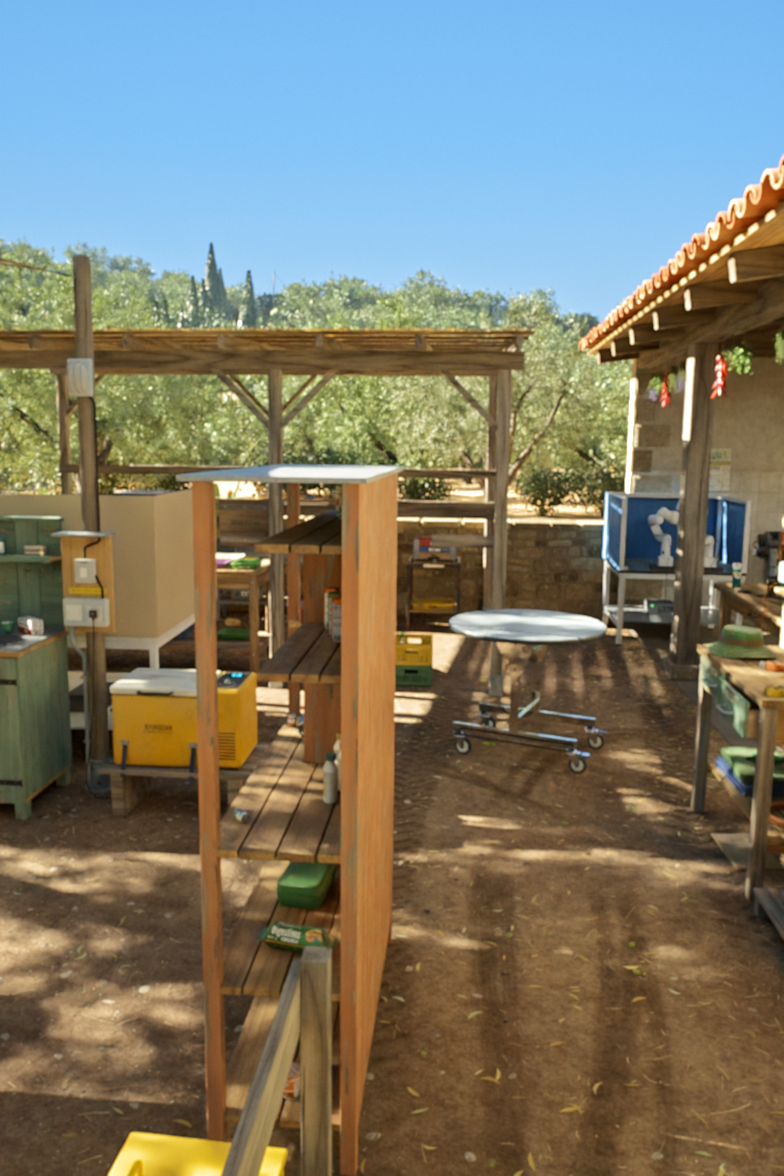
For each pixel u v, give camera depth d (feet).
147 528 15.718
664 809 14.953
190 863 12.838
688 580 22.971
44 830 13.847
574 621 17.689
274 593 21.734
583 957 10.556
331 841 7.185
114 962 10.343
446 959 10.505
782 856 11.198
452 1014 9.477
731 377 29.276
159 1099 8.176
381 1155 7.556
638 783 16.097
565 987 9.974
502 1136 7.782
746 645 13.627
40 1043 8.921
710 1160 7.526
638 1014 9.502
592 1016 9.464
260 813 7.796
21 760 13.973
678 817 14.635
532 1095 8.285
